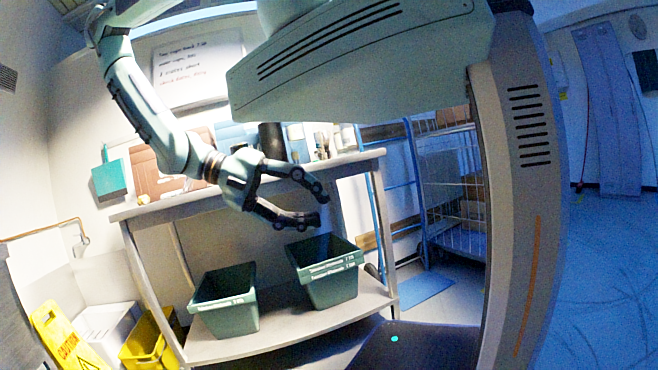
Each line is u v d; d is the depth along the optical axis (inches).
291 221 16.66
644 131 25.46
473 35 5.46
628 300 12.14
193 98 47.76
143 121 13.56
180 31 45.42
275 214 16.64
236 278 47.84
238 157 15.54
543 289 8.02
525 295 8.70
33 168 28.65
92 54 37.48
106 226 42.62
